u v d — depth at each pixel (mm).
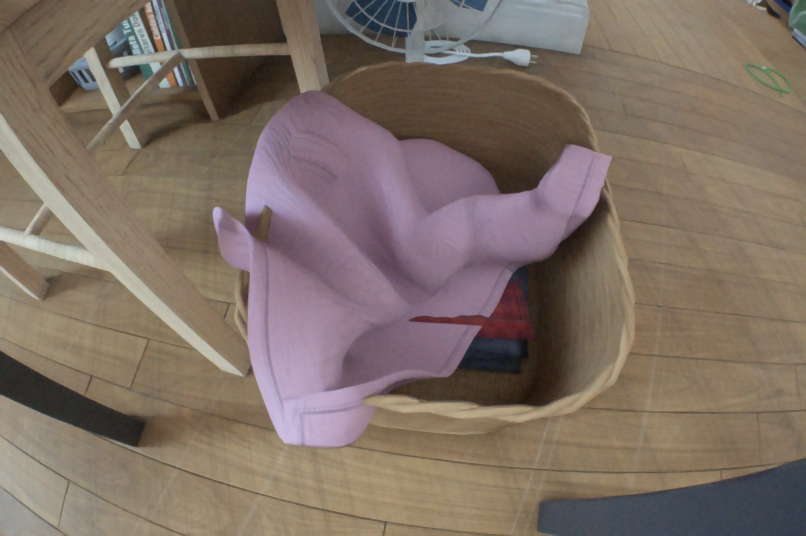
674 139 697
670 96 784
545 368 436
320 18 897
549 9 791
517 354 423
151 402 448
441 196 498
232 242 288
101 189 224
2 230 343
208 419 439
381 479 404
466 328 418
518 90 480
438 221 363
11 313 518
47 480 378
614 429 420
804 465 85
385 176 402
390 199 393
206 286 539
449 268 369
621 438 413
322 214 347
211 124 744
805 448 366
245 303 300
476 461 411
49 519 349
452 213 367
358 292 326
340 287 328
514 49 871
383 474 407
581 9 771
